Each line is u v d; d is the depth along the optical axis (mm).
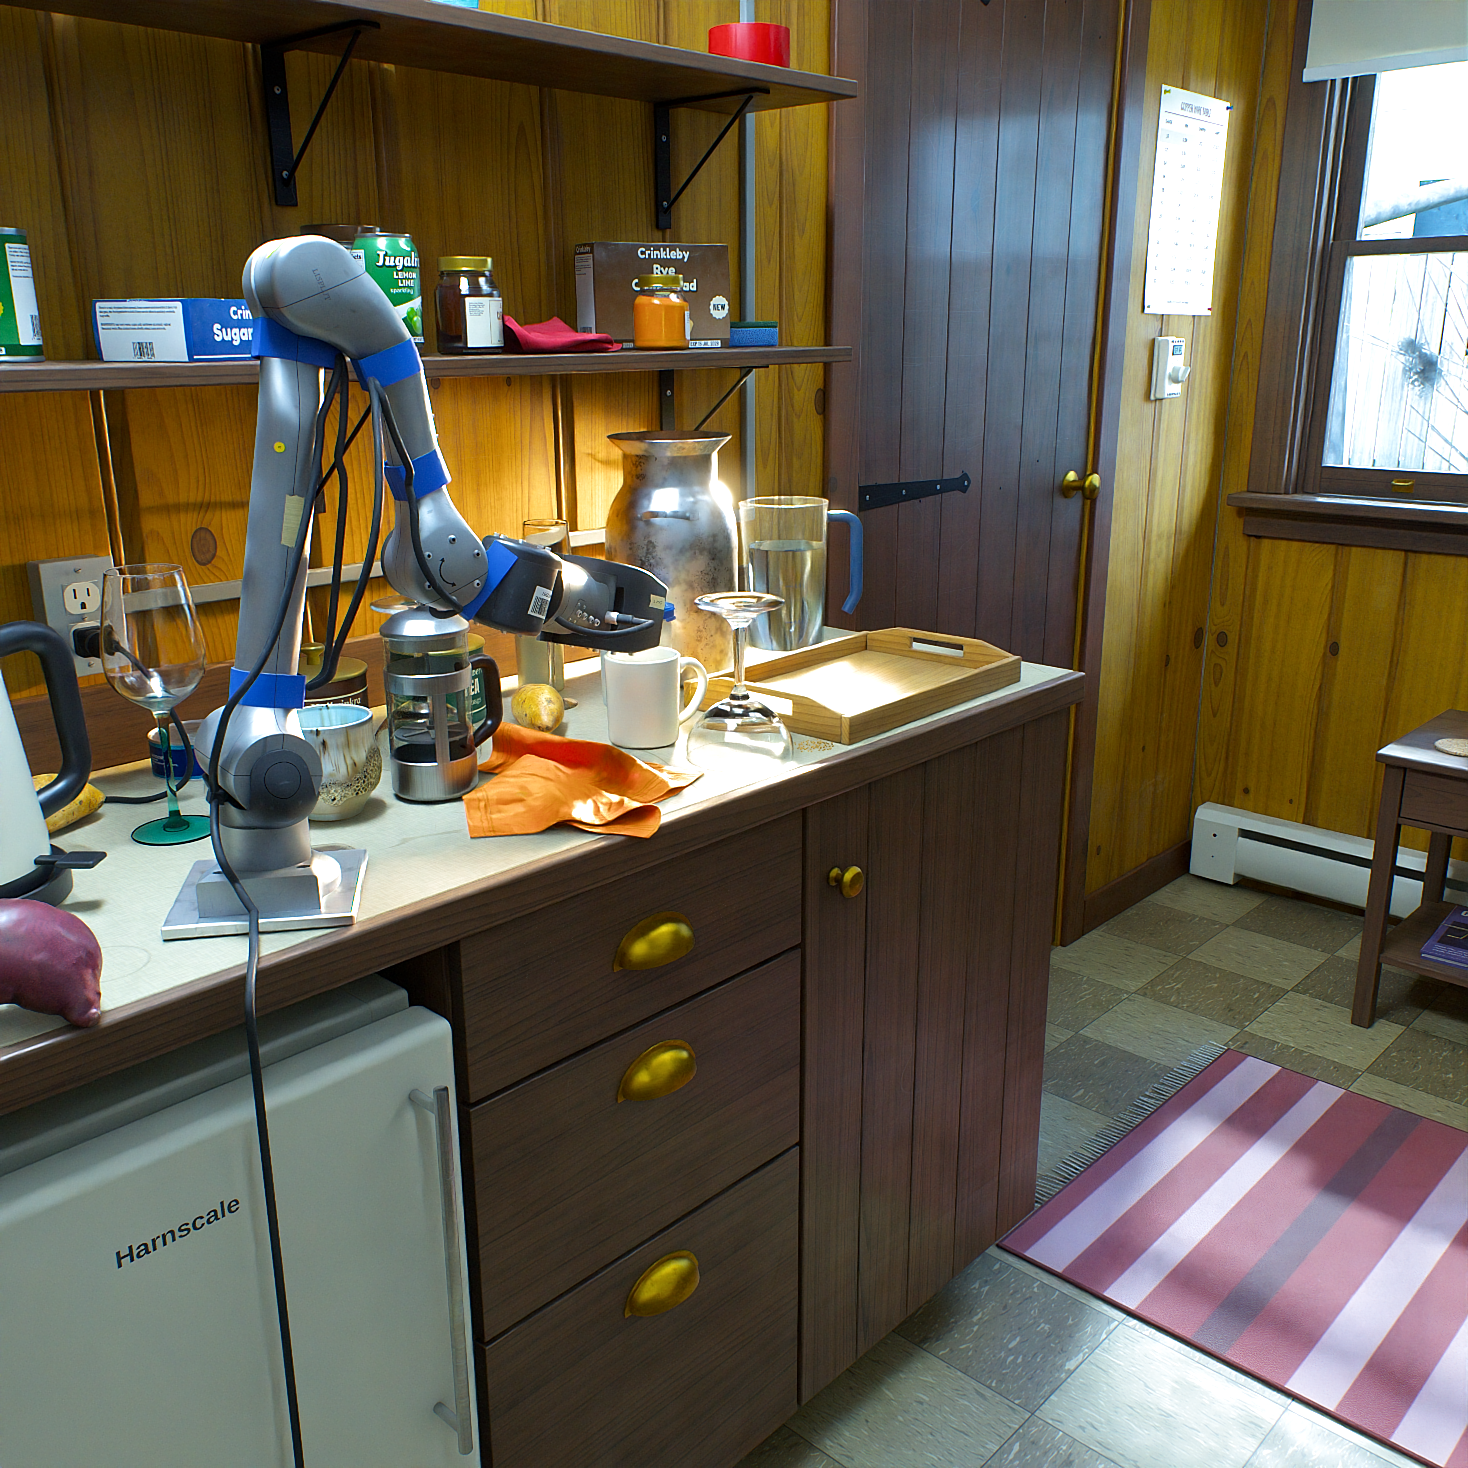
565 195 1721
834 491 2186
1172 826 3405
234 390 1460
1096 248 2648
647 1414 1436
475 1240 1216
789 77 1662
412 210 1571
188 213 1391
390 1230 1114
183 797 1329
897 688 1669
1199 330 3009
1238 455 3196
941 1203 1808
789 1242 1567
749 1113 1466
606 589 1268
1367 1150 2315
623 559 1675
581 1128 1281
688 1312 1454
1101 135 2584
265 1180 978
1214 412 3136
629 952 1268
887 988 1615
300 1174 1040
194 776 1373
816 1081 1545
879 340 2227
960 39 2230
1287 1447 1719
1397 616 3037
